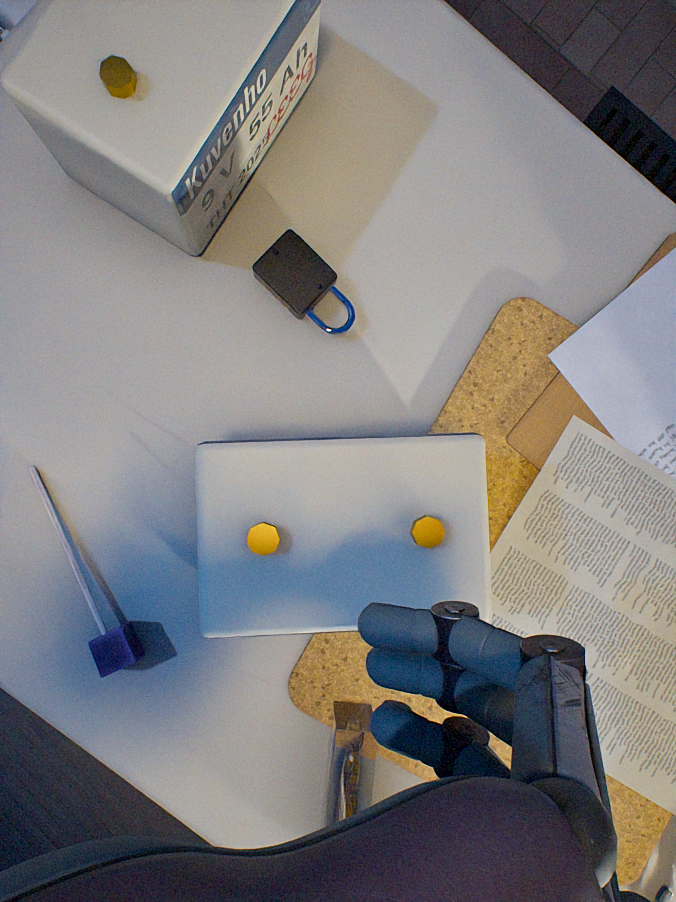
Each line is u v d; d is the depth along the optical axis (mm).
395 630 185
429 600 358
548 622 481
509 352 481
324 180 475
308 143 475
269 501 355
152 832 915
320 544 355
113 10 352
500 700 175
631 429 485
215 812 463
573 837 96
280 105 435
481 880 85
